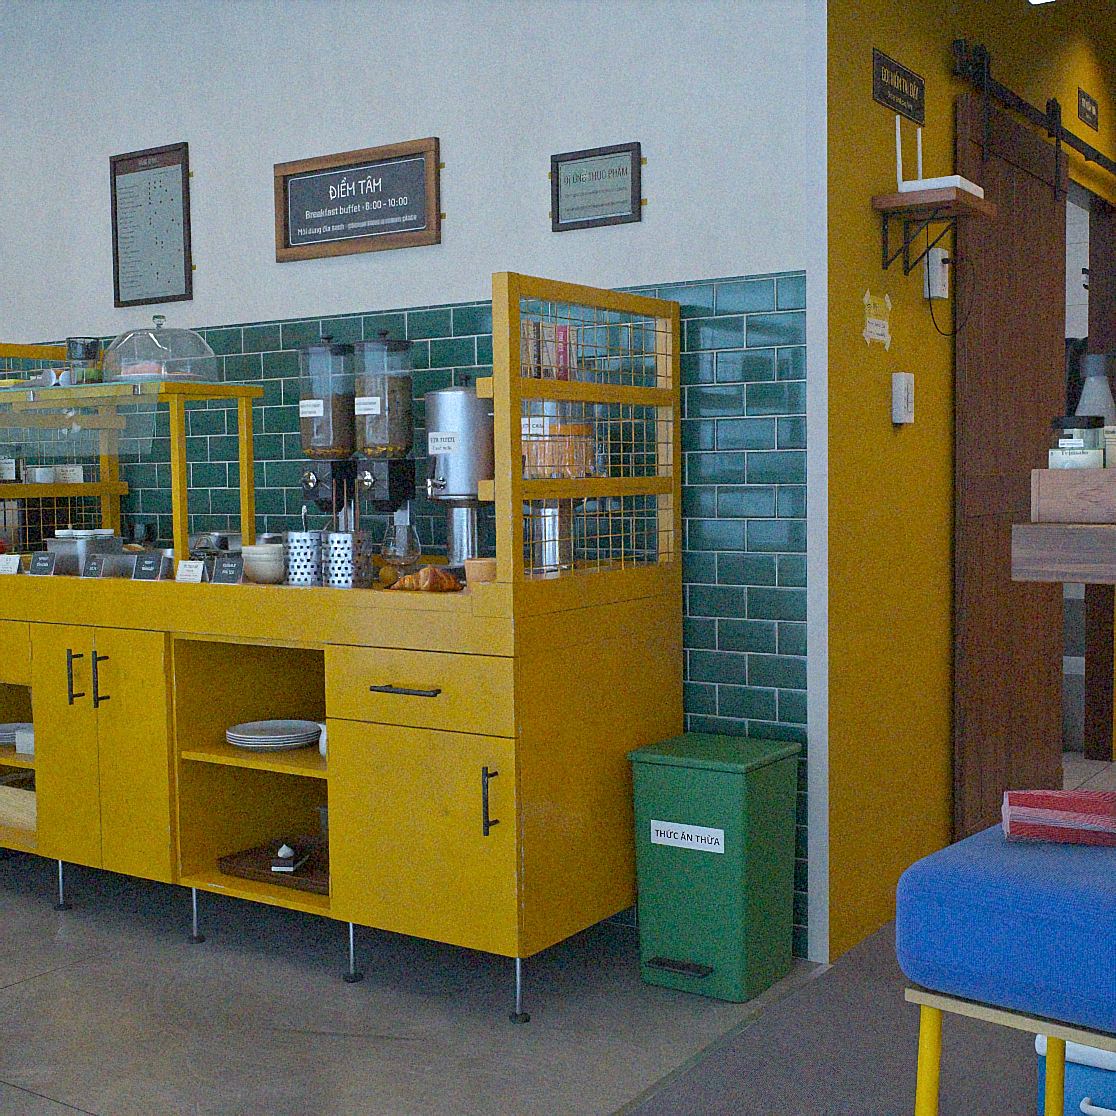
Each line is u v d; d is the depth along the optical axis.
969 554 3.890
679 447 3.380
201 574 3.347
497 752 2.887
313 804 3.831
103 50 4.456
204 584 3.326
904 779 3.659
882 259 3.455
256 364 4.174
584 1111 2.555
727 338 3.337
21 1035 2.938
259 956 3.399
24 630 3.703
